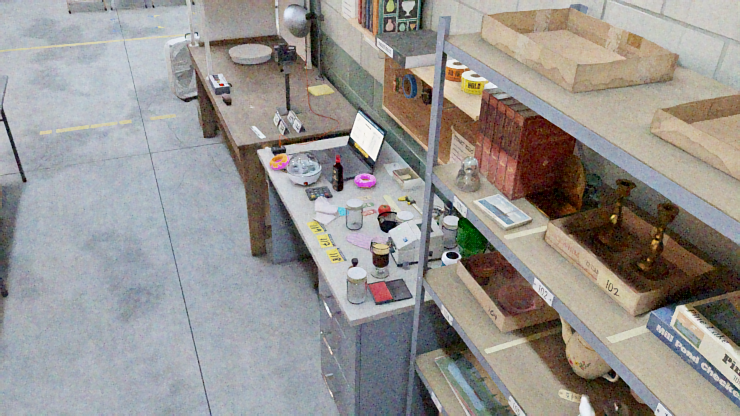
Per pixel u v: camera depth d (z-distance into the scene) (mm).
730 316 1188
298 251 3645
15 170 4480
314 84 4000
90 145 4840
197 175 4484
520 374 1702
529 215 1649
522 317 1829
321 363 2831
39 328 3133
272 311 3281
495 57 1510
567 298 1366
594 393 1652
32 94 5664
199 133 5068
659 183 1038
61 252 3671
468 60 1534
